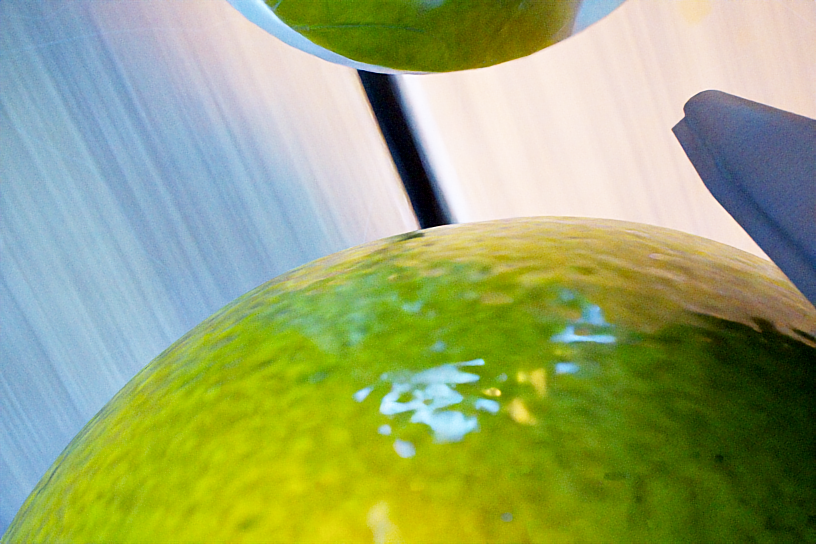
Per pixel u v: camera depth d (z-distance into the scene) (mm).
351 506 92
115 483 101
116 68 186
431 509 91
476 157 204
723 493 91
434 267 106
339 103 196
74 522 102
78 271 195
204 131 192
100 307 197
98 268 195
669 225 216
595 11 105
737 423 94
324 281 108
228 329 108
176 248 197
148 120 190
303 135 196
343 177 200
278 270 202
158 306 199
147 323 200
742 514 91
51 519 105
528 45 105
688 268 106
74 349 198
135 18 185
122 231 194
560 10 102
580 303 100
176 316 200
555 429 93
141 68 187
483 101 201
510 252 107
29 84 184
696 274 105
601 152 208
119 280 197
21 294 194
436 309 101
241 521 94
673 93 208
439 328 100
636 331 99
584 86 204
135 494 99
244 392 100
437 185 206
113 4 183
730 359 98
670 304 101
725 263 109
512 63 200
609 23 202
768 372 98
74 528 102
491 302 101
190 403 102
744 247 220
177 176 193
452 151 202
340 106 196
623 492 90
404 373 97
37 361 198
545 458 92
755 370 98
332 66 194
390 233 204
